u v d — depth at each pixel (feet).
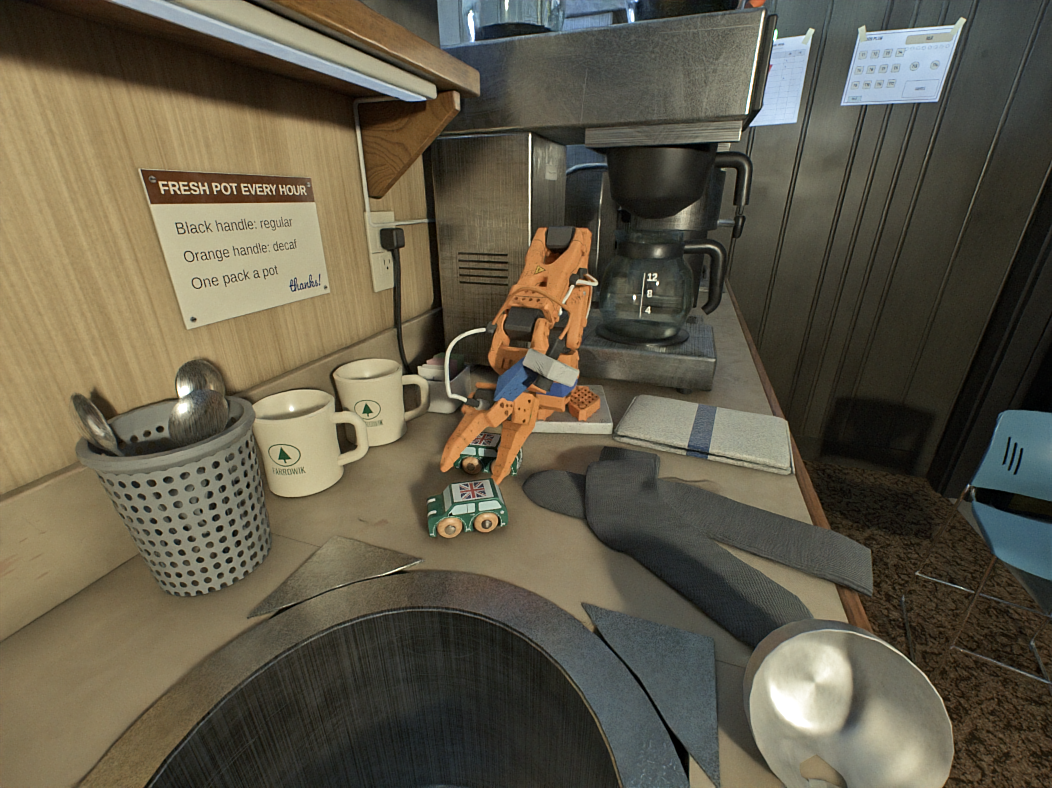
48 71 1.072
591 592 1.216
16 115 1.032
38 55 1.053
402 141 2.005
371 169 2.102
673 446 1.887
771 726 0.880
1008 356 5.603
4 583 1.075
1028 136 5.210
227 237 1.531
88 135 1.157
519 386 1.399
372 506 1.562
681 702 0.943
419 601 1.175
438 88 1.840
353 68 1.349
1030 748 3.512
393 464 1.808
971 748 3.514
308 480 1.590
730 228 6.532
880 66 5.393
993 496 6.464
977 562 5.297
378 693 1.252
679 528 1.390
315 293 1.931
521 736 1.244
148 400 1.372
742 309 6.876
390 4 1.473
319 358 1.995
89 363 1.221
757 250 6.523
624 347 2.442
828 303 6.476
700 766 0.840
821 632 0.894
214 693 0.959
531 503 1.573
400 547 1.377
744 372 2.738
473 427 1.402
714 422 2.010
